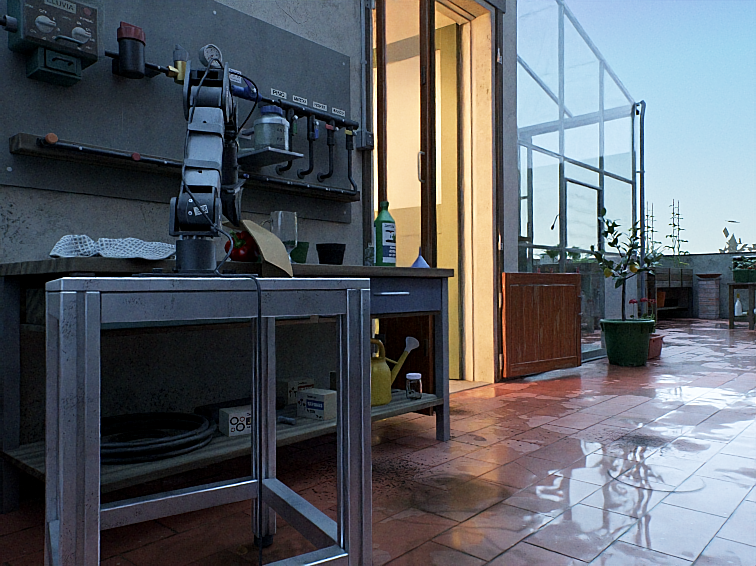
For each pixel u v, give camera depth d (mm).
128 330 1220
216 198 981
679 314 9857
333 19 2343
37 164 1532
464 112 3354
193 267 940
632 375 3498
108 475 1223
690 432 2142
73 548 683
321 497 1497
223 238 1952
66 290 681
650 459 1811
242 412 1542
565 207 3991
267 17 2099
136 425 1592
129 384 1714
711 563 1141
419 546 1214
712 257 9534
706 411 2498
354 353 879
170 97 1807
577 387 3090
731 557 1167
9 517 1402
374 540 1242
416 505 1438
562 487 1562
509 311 3237
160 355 1785
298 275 1581
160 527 1324
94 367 695
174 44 1820
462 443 2001
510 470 1707
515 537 1254
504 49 3343
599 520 1345
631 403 2668
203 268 946
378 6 2458
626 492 1525
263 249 1348
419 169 2260
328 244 2070
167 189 1796
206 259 949
